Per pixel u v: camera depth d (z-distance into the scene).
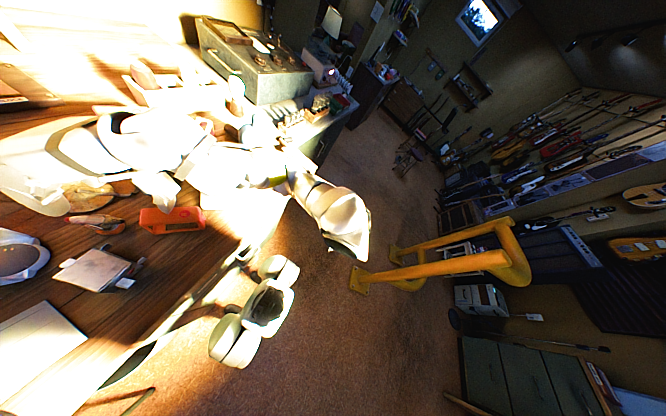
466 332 1.862
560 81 2.909
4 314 0.163
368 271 1.550
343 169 2.097
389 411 1.088
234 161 0.180
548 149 2.501
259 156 0.228
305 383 0.931
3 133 0.218
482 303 1.775
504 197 2.598
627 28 1.615
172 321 0.405
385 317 1.414
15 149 0.114
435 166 4.407
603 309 1.313
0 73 0.233
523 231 1.942
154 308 0.219
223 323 0.423
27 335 0.164
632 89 2.081
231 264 0.589
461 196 3.258
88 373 0.173
